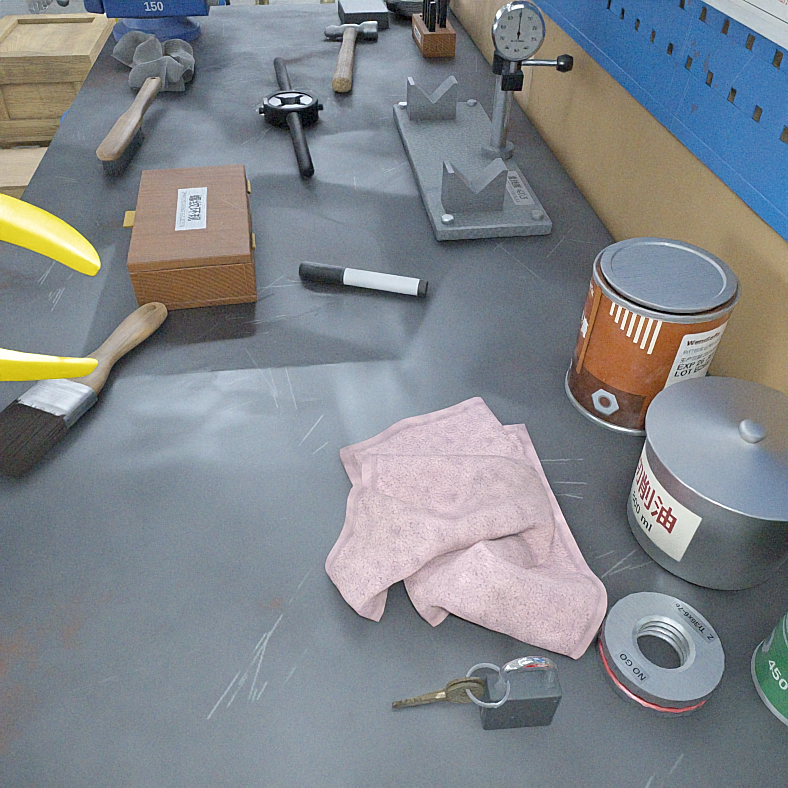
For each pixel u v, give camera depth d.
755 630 0.444
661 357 0.514
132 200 0.854
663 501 0.447
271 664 0.424
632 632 0.418
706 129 0.574
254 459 0.546
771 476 0.420
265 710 0.403
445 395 0.603
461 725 0.399
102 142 0.895
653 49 0.648
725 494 0.410
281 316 0.684
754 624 0.447
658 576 0.473
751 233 0.560
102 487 0.523
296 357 0.638
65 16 2.898
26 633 0.436
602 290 0.518
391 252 0.774
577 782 0.377
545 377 0.622
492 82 1.178
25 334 0.657
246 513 0.507
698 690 0.393
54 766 0.380
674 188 0.670
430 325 0.676
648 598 0.435
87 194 0.864
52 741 0.389
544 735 0.395
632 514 0.494
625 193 0.772
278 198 0.863
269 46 1.304
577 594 0.426
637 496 0.482
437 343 0.656
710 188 0.611
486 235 0.795
